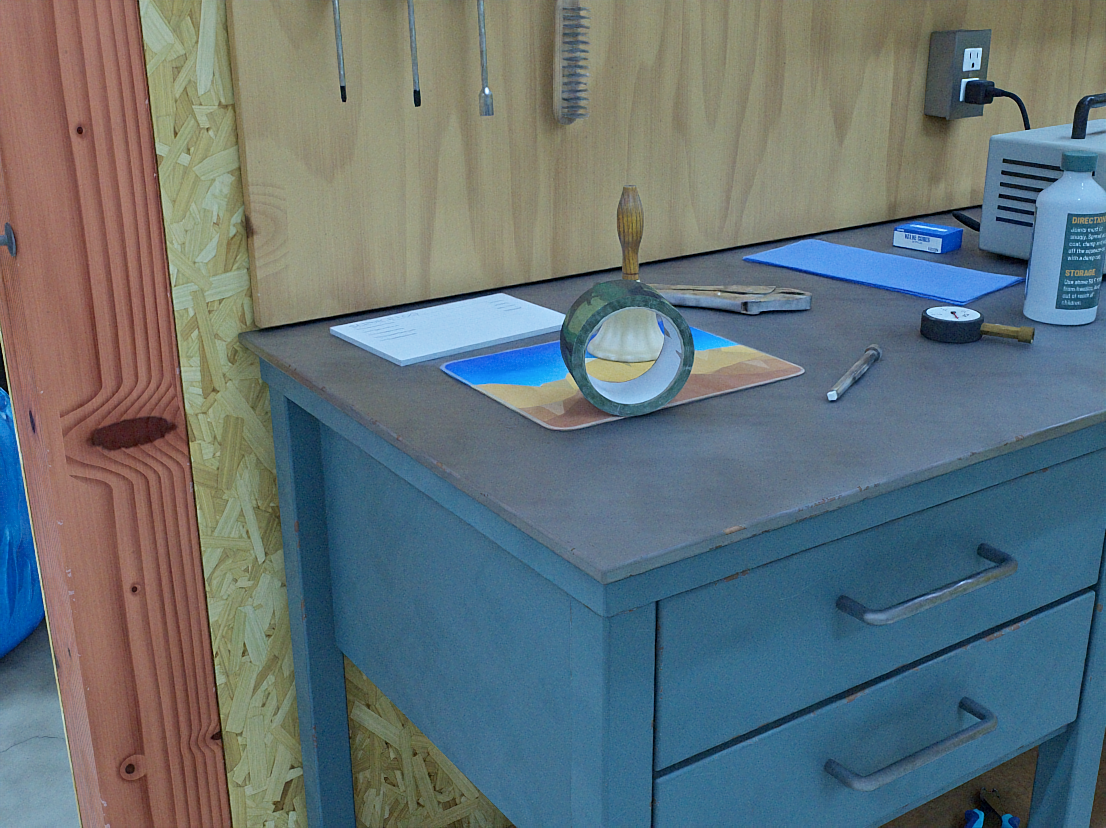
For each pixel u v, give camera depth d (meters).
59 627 1.404
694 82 1.539
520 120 1.421
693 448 1.015
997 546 1.108
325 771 1.470
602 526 0.883
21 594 2.426
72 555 1.304
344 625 1.392
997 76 1.832
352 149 1.321
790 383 1.160
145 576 1.355
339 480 1.320
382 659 1.319
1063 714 1.253
